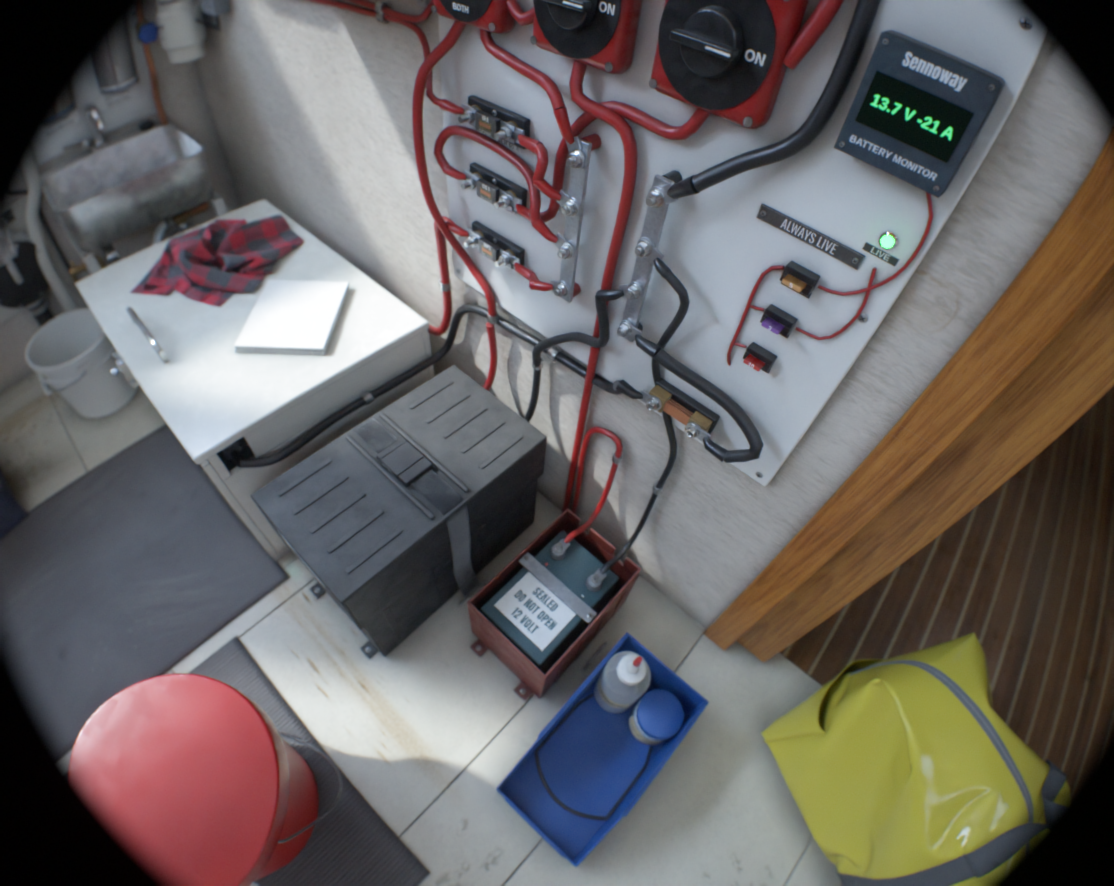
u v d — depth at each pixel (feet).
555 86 1.629
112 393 3.667
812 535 2.143
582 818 2.571
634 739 2.836
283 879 2.226
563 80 1.702
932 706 2.054
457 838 2.461
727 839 2.570
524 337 2.682
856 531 1.973
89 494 3.322
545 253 2.252
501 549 3.420
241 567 3.171
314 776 2.541
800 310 1.628
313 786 2.412
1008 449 1.497
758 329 1.769
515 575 2.872
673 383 2.184
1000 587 3.652
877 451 1.721
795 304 1.628
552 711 2.897
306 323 2.873
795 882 2.452
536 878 2.391
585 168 1.763
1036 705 3.107
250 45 2.944
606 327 2.110
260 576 3.155
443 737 2.750
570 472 3.177
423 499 2.538
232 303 2.984
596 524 3.453
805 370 1.737
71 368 3.292
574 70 1.576
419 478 2.585
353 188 3.088
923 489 1.779
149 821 1.594
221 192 4.421
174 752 1.766
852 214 1.361
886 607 3.482
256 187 4.121
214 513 3.370
